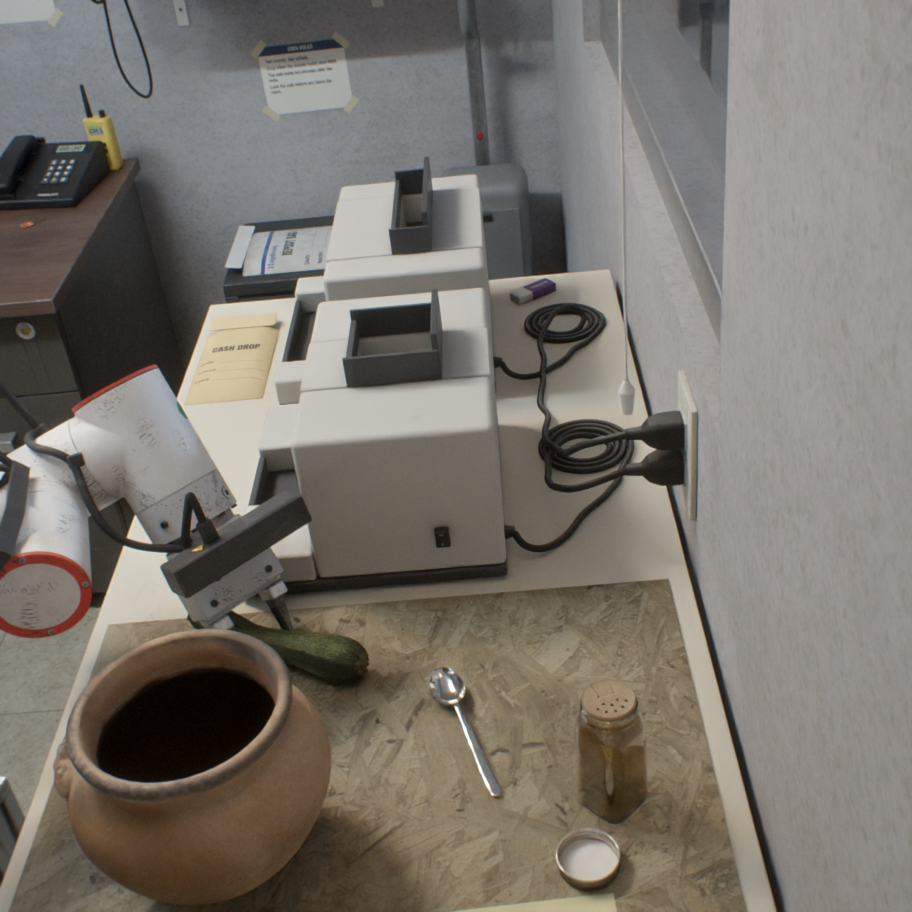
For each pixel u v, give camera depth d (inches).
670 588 42.39
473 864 33.54
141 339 103.58
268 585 41.15
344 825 35.07
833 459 23.25
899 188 18.13
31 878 34.51
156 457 38.82
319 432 40.58
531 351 57.48
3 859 45.37
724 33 221.87
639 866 33.00
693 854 33.17
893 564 20.02
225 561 37.45
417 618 42.28
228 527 38.34
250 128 106.75
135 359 101.44
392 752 37.23
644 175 53.82
